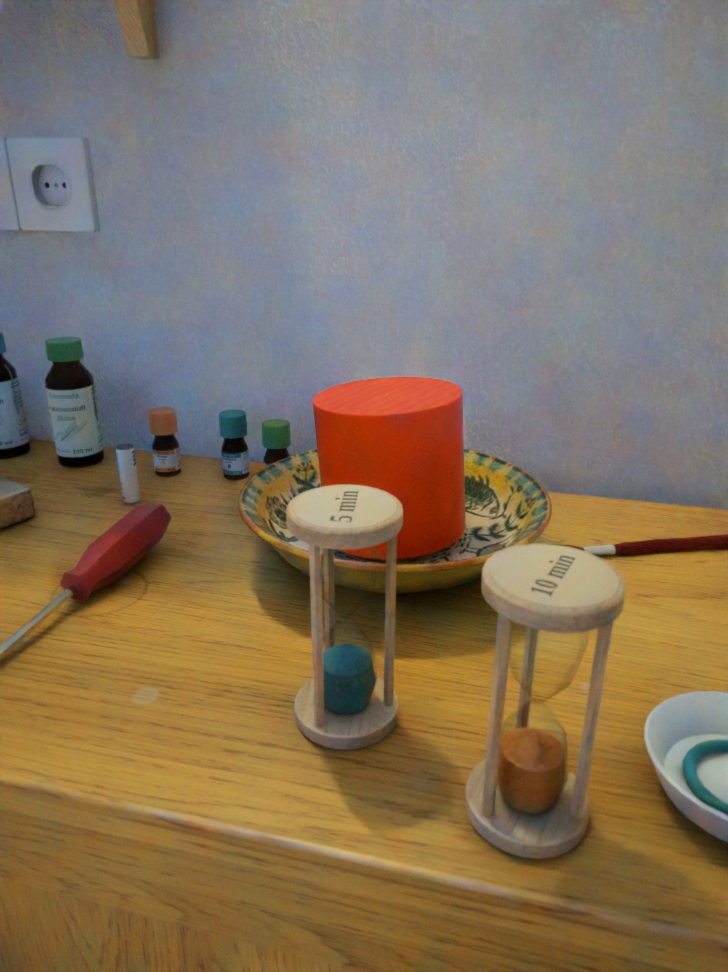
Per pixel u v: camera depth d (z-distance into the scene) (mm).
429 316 653
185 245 685
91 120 663
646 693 405
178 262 693
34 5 637
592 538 578
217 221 669
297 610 481
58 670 421
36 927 428
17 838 387
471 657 435
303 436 729
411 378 532
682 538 562
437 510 480
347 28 583
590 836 317
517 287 625
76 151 666
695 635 457
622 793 340
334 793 339
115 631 457
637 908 286
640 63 543
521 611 265
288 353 700
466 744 368
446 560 499
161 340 728
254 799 335
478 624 467
